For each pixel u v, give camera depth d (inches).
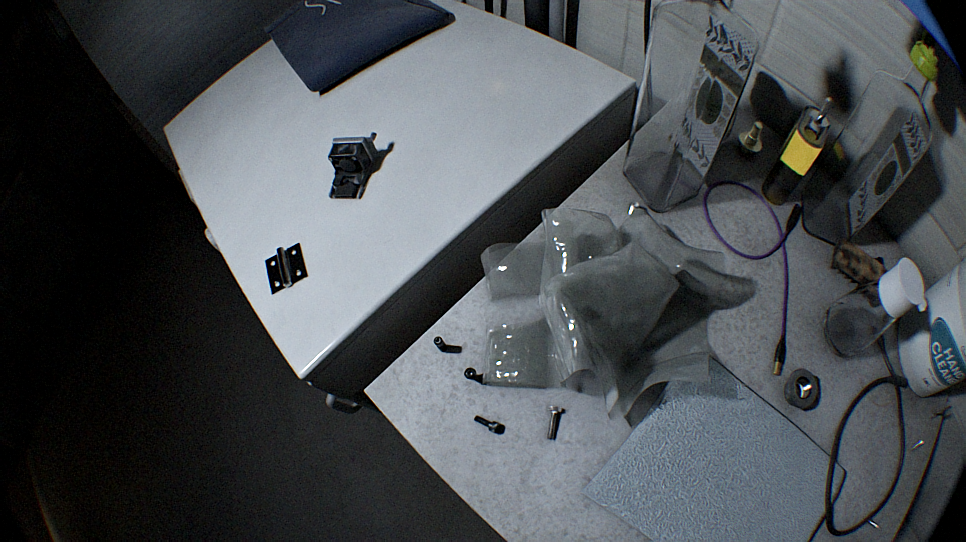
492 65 22.58
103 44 20.91
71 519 42.58
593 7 22.55
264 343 55.03
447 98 21.70
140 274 64.37
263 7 31.43
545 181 20.81
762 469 11.84
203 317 58.20
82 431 51.27
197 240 65.25
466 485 13.62
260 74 26.10
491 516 13.04
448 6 26.39
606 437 13.74
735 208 16.89
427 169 19.66
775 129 18.68
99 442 50.15
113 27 20.71
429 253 17.71
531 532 12.62
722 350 14.39
